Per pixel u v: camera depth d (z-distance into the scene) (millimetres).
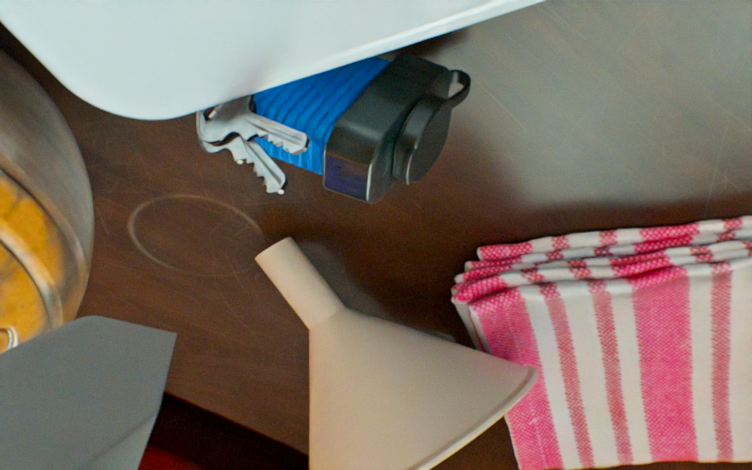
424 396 365
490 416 356
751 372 436
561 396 462
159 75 277
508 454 537
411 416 361
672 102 335
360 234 404
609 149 354
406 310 442
